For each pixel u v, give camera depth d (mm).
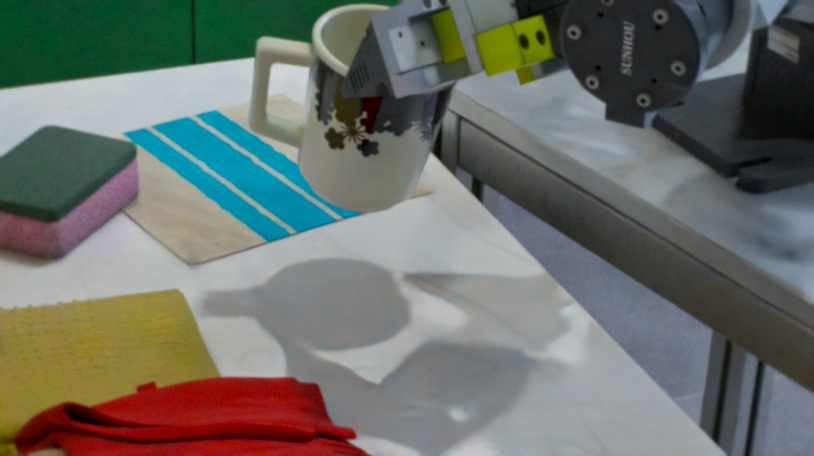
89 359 932
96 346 942
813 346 974
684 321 2652
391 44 838
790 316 985
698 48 757
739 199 1062
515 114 1152
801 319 974
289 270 1039
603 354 975
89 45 2556
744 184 1073
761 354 1009
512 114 1152
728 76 1192
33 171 1059
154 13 2573
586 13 772
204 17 2606
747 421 1516
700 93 1166
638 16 761
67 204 1029
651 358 2561
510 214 2918
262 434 823
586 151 1110
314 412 892
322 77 947
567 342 984
